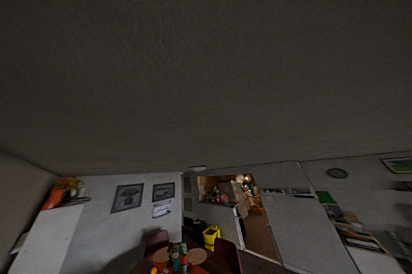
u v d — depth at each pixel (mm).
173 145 500
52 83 151
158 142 441
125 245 1874
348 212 2401
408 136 731
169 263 1436
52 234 1038
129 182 2301
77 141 364
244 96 209
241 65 147
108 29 102
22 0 83
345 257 1555
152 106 217
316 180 2875
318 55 142
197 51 126
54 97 175
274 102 235
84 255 1554
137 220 2127
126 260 1809
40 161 605
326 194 1873
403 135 686
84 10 90
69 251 1486
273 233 2148
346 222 1677
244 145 612
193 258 1515
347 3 98
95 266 1578
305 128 414
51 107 197
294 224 1989
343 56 146
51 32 101
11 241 835
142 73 147
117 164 940
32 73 136
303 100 237
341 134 543
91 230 1690
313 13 102
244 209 4216
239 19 102
